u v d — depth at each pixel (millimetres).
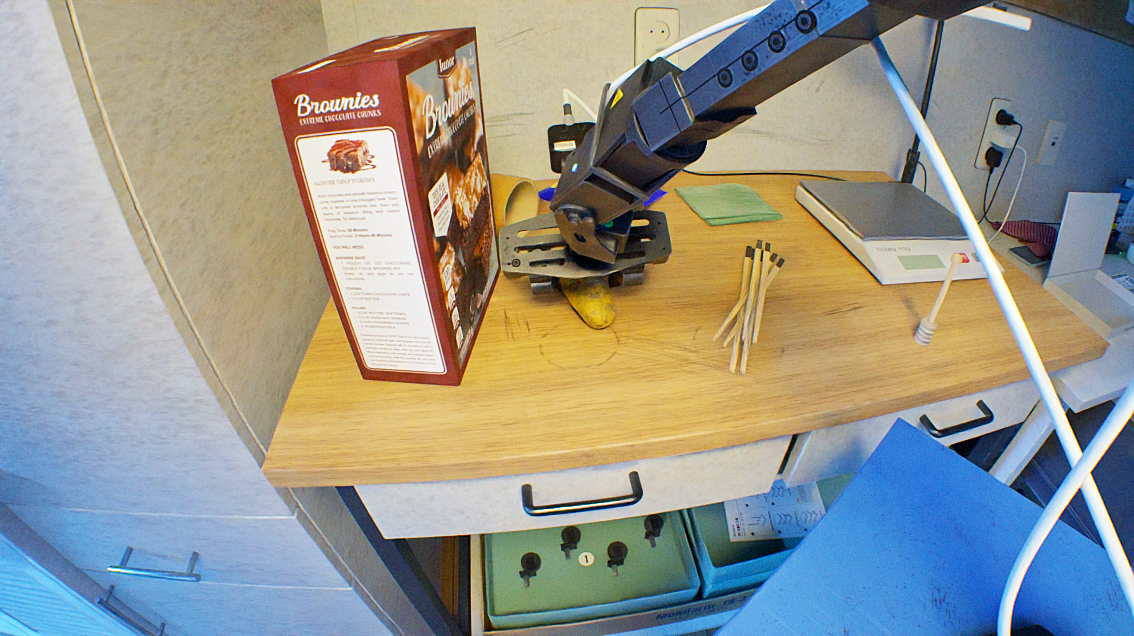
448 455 392
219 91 396
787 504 933
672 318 531
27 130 223
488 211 535
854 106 852
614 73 783
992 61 802
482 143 494
